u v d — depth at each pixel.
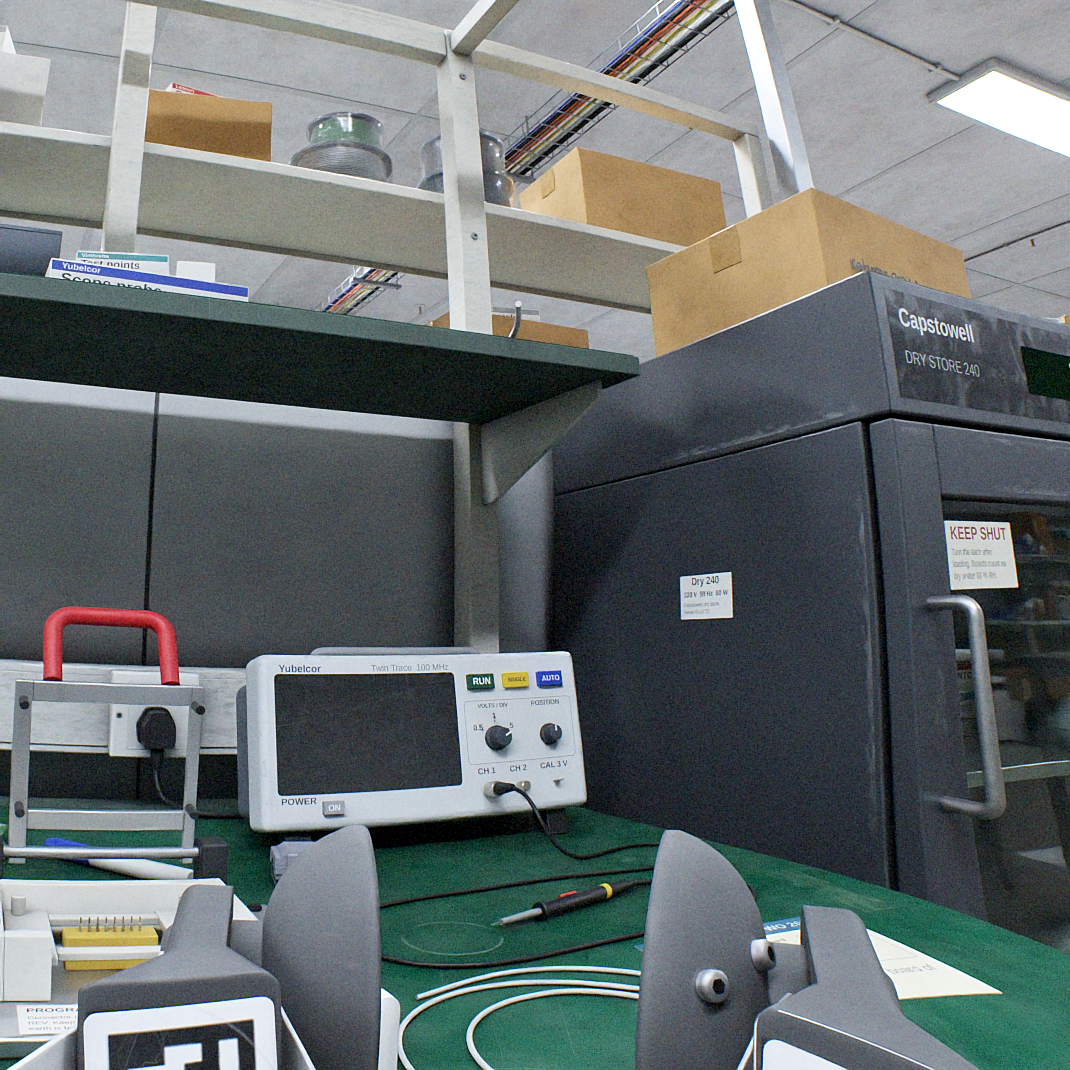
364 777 0.703
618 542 0.975
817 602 0.689
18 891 0.441
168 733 0.820
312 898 0.094
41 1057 0.064
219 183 1.312
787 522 0.737
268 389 0.941
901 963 0.390
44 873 0.595
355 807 0.689
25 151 1.227
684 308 1.011
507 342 0.806
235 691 0.902
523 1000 0.382
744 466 0.800
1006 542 0.668
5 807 0.800
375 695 0.738
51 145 1.211
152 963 0.077
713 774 0.769
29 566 0.953
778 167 1.525
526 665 0.789
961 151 3.428
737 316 0.929
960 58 2.815
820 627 0.681
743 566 0.783
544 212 1.594
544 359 0.813
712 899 0.083
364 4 2.952
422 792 0.709
